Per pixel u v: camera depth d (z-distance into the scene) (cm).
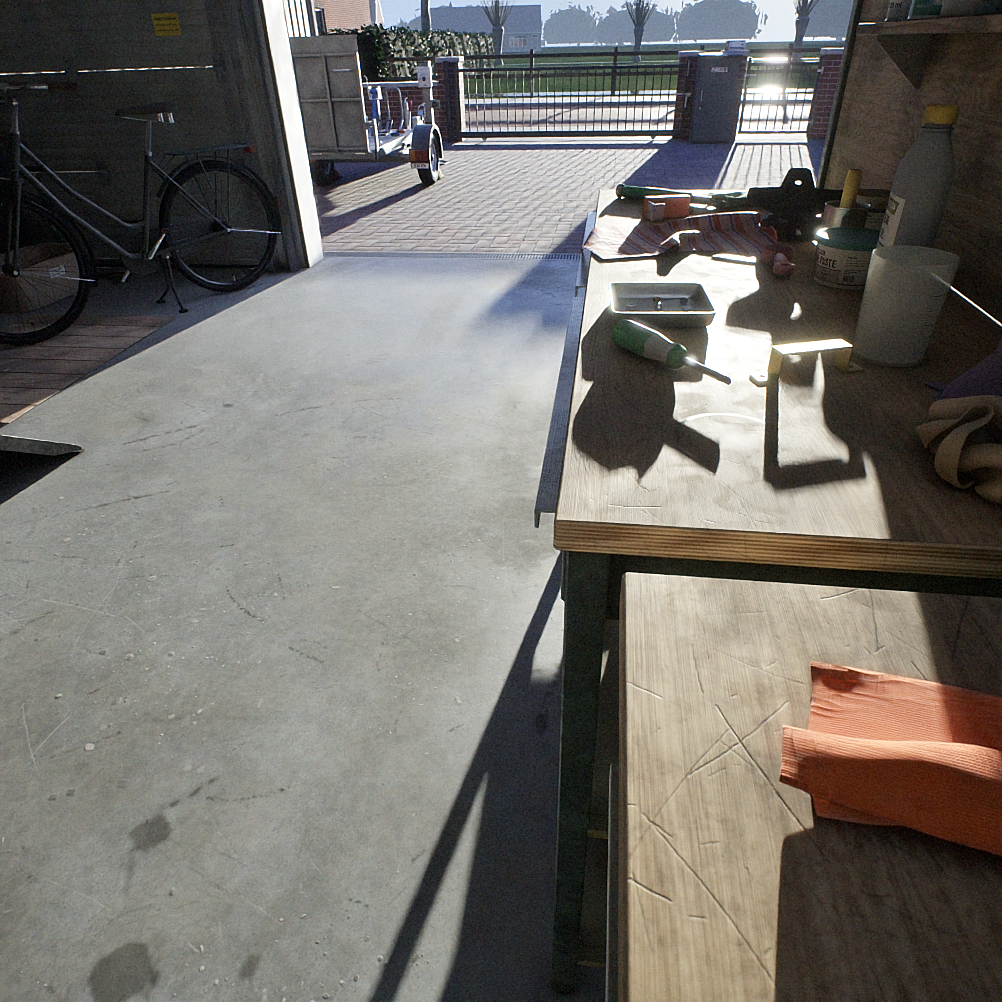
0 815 125.8
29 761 135.5
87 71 384.8
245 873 116.1
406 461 230.3
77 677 153.6
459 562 184.8
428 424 252.3
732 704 34.9
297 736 139.2
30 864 118.0
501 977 102.2
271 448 240.0
